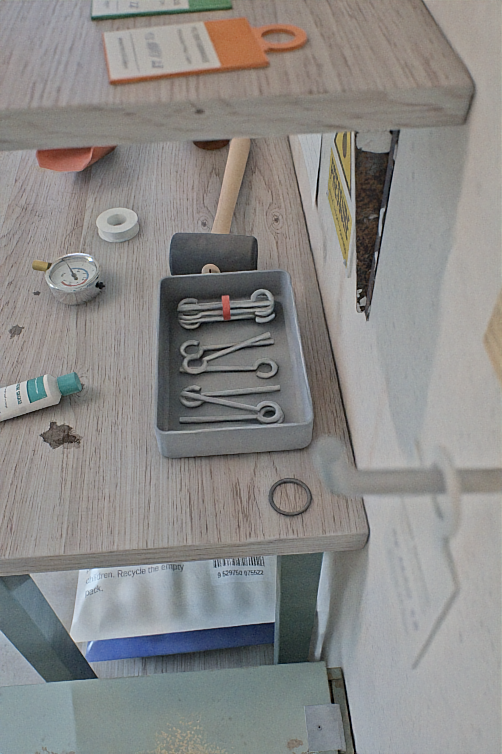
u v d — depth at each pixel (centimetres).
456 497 18.0
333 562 83.9
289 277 74.0
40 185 94.5
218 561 103.5
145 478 62.7
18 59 31.2
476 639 33.5
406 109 29.4
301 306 77.4
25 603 74.9
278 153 98.6
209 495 61.4
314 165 76.1
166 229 87.3
